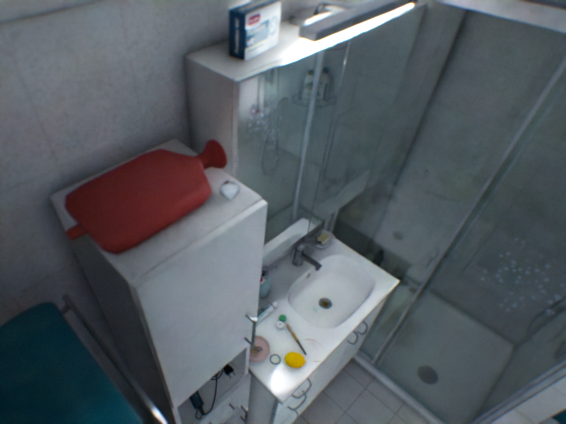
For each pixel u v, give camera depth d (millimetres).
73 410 577
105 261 678
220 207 747
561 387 1400
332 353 1603
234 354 1131
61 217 787
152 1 691
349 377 2268
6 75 596
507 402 1650
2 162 665
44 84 642
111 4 645
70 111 698
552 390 1434
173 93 835
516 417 1630
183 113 887
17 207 731
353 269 1796
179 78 824
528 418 1585
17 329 665
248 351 1266
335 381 2250
